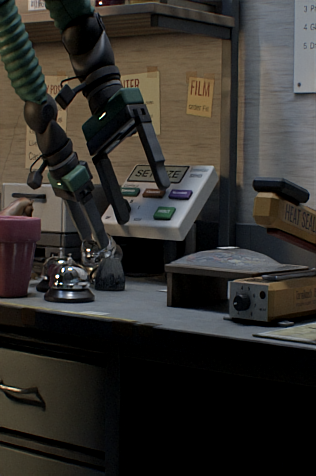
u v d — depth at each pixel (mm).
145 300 2255
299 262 2571
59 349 2138
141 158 2904
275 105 2644
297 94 2605
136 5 2424
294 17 2604
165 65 2847
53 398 2150
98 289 2404
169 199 2551
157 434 2150
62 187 2435
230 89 2640
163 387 2158
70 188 2399
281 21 2627
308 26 2576
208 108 2765
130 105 1875
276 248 2609
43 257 2644
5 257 2224
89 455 2101
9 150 3208
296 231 2015
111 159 2968
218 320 1992
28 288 2415
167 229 2491
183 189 2553
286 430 2508
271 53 2647
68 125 3062
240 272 2053
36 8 2699
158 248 2828
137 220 2550
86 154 3023
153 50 2870
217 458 2306
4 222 2209
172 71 2834
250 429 2396
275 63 2641
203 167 2577
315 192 2583
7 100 3209
